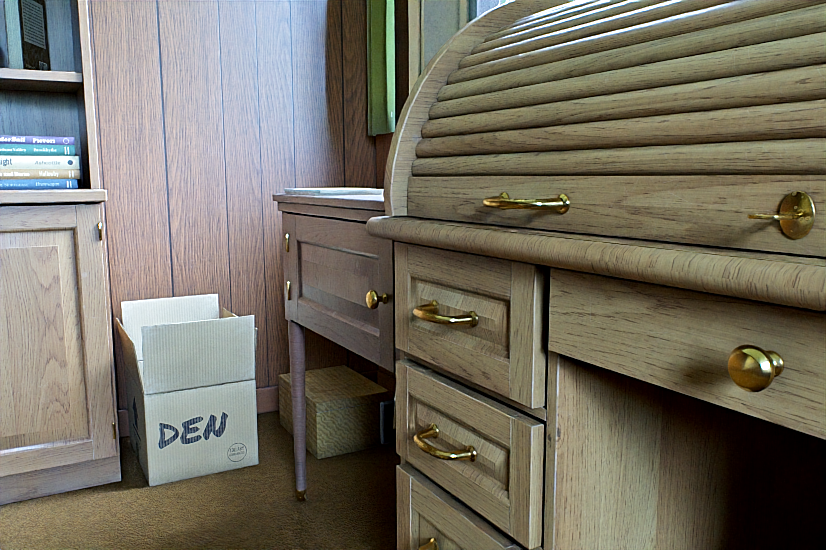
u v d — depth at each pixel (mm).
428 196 955
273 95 2323
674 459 855
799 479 994
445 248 850
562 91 759
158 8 2120
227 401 1934
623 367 637
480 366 842
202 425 1908
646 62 676
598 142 689
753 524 953
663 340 594
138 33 2101
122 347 2113
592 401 775
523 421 779
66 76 1792
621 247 598
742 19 602
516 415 799
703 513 896
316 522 1665
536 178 754
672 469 856
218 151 2259
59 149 1813
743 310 525
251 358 1945
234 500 1780
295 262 1619
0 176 1757
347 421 2068
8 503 1771
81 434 1812
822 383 477
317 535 1604
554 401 753
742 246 542
